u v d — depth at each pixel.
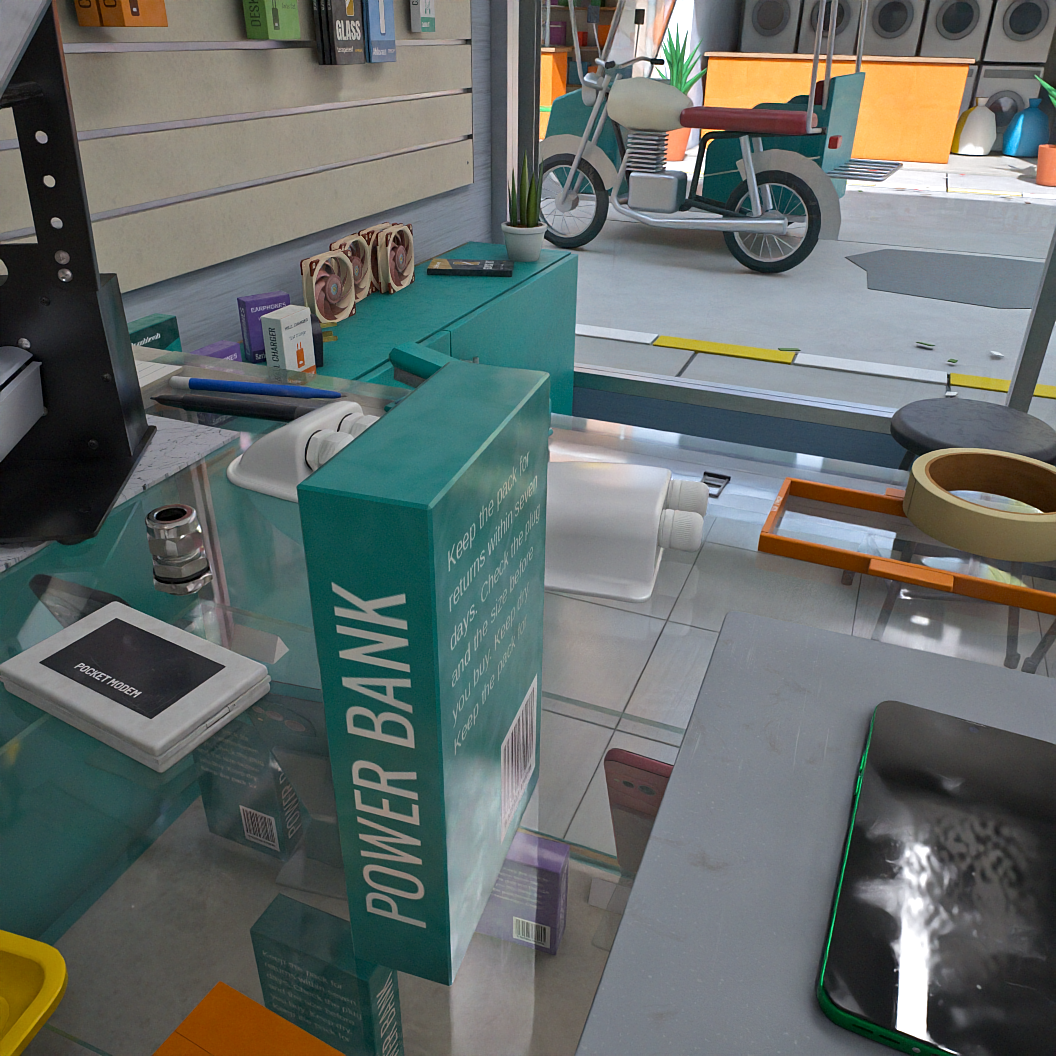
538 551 0.284
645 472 0.484
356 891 0.258
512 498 0.246
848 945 0.268
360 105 1.738
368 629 0.209
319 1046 0.250
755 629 0.423
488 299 1.805
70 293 0.508
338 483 0.197
